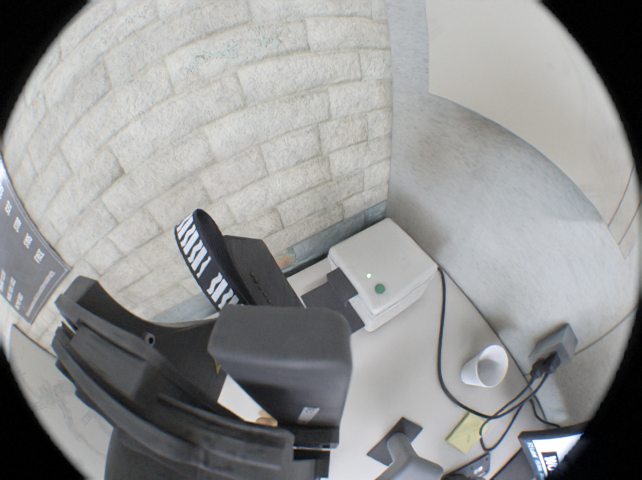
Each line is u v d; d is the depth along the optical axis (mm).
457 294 416
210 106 237
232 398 343
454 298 412
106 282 302
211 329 101
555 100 54
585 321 91
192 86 206
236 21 158
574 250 124
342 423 295
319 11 184
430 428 248
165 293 419
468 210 330
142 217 286
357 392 332
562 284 153
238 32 175
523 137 117
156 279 380
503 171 222
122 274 320
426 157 370
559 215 144
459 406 260
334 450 257
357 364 369
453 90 166
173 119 220
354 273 352
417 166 408
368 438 265
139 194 259
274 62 234
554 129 74
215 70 204
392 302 317
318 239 554
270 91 265
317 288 449
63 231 182
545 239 181
